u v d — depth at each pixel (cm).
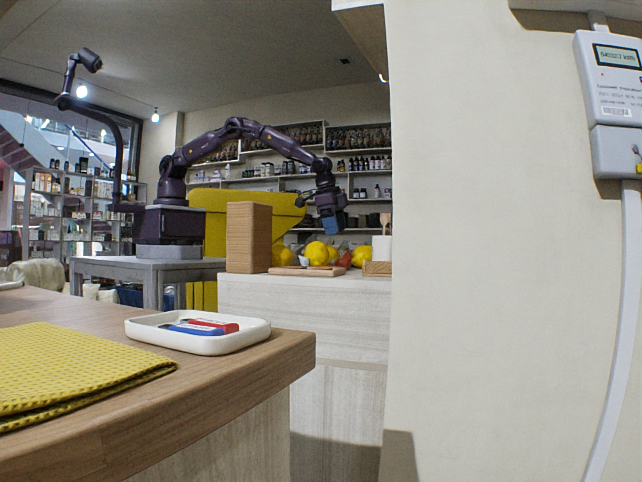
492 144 56.0
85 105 535.8
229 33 377.6
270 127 115.6
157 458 16.5
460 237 58.2
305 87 541.0
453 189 58.6
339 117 531.7
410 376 60.8
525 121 53.7
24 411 12.3
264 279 92.0
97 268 113.6
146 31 353.3
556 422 50.5
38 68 386.3
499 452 54.1
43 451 10.8
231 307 95.6
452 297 58.5
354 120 523.2
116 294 301.2
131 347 24.0
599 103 43.6
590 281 49.5
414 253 61.0
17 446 10.0
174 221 126.9
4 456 9.2
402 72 61.6
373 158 496.0
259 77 503.4
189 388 19.5
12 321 29.0
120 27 335.3
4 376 14.8
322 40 398.0
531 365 53.0
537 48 52.0
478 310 56.8
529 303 53.6
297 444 88.5
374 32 95.8
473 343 57.0
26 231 436.6
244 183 589.2
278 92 561.0
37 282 237.0
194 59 436.2
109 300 292.7
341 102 530.6
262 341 30.7
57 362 18.7
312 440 87.0
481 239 56.8
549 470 50.0
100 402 15.9
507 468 53.3
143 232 127.3
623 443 44.4
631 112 41.3
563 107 50.9
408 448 60.4
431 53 59.5
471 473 55.8
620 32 44.7
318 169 110.8
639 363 44.8
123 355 21.8
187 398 19.1
